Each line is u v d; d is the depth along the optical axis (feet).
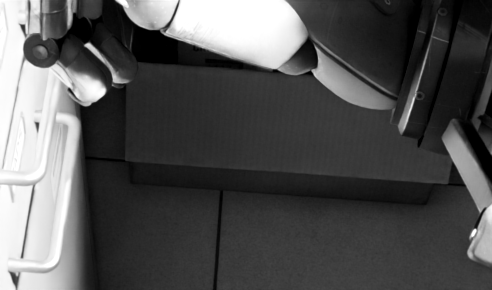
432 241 5.348
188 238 5.278
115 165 5.462
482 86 1.313
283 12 1.296
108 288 5.119
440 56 1.313
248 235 5.306
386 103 1.364
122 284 5.134
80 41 1.476
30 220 2.998
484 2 1.325
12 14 2.532
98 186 5.395
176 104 4.738
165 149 4.864
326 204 5.420
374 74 1.331
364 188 5.347
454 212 5.439
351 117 4.759
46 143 2.422
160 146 4.856
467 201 5.476
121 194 5.380
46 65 1.407
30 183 2.379
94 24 1.501
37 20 1.384
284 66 1.340
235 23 1.282
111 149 5.508
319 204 5.417
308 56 1.329
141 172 5.325
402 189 5.339
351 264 5.259
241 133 4.814
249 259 5.240
